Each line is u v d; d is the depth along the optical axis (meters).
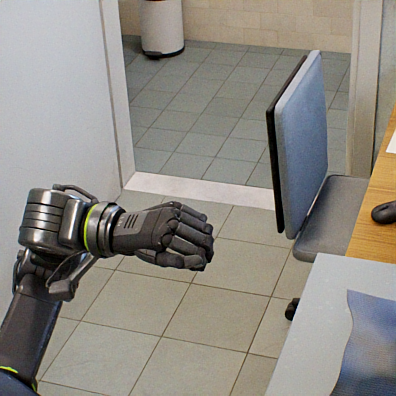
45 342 1.155
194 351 2.783
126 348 2.811
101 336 2.867
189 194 3.595
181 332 2.864
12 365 1.112
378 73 3.018
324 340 1.479
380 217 2.036
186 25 5.007
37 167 2.927
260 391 2.618
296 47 4.858
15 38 2.677
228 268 3.152
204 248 0.924
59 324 2.929
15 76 2.711
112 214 0.957
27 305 1.179
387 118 3.099
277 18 4.801
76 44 3.051
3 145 2.707
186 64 4.752
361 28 2.937
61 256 1.126
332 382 1.393
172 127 4.121
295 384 1.393
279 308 2.946
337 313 1.537
